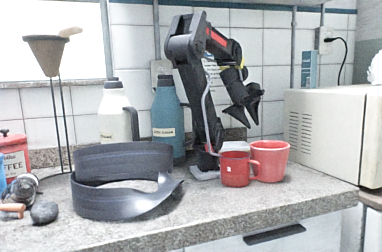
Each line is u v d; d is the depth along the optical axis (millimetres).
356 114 739
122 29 978
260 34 1157
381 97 677
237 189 720
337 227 750
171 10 1023
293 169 854
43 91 929
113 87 869
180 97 1088
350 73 1349
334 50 1295
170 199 676
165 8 1015
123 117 871
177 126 919
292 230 668
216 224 579
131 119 848
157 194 616
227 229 590
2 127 907
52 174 869
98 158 601
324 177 780
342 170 798
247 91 951
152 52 1025
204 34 686
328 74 1307
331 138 822
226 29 1105
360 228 743
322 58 1280
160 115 902
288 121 989
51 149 955
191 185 758
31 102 923
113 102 867
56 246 500
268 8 1147
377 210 698
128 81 1014
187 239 562
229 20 1103
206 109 756
